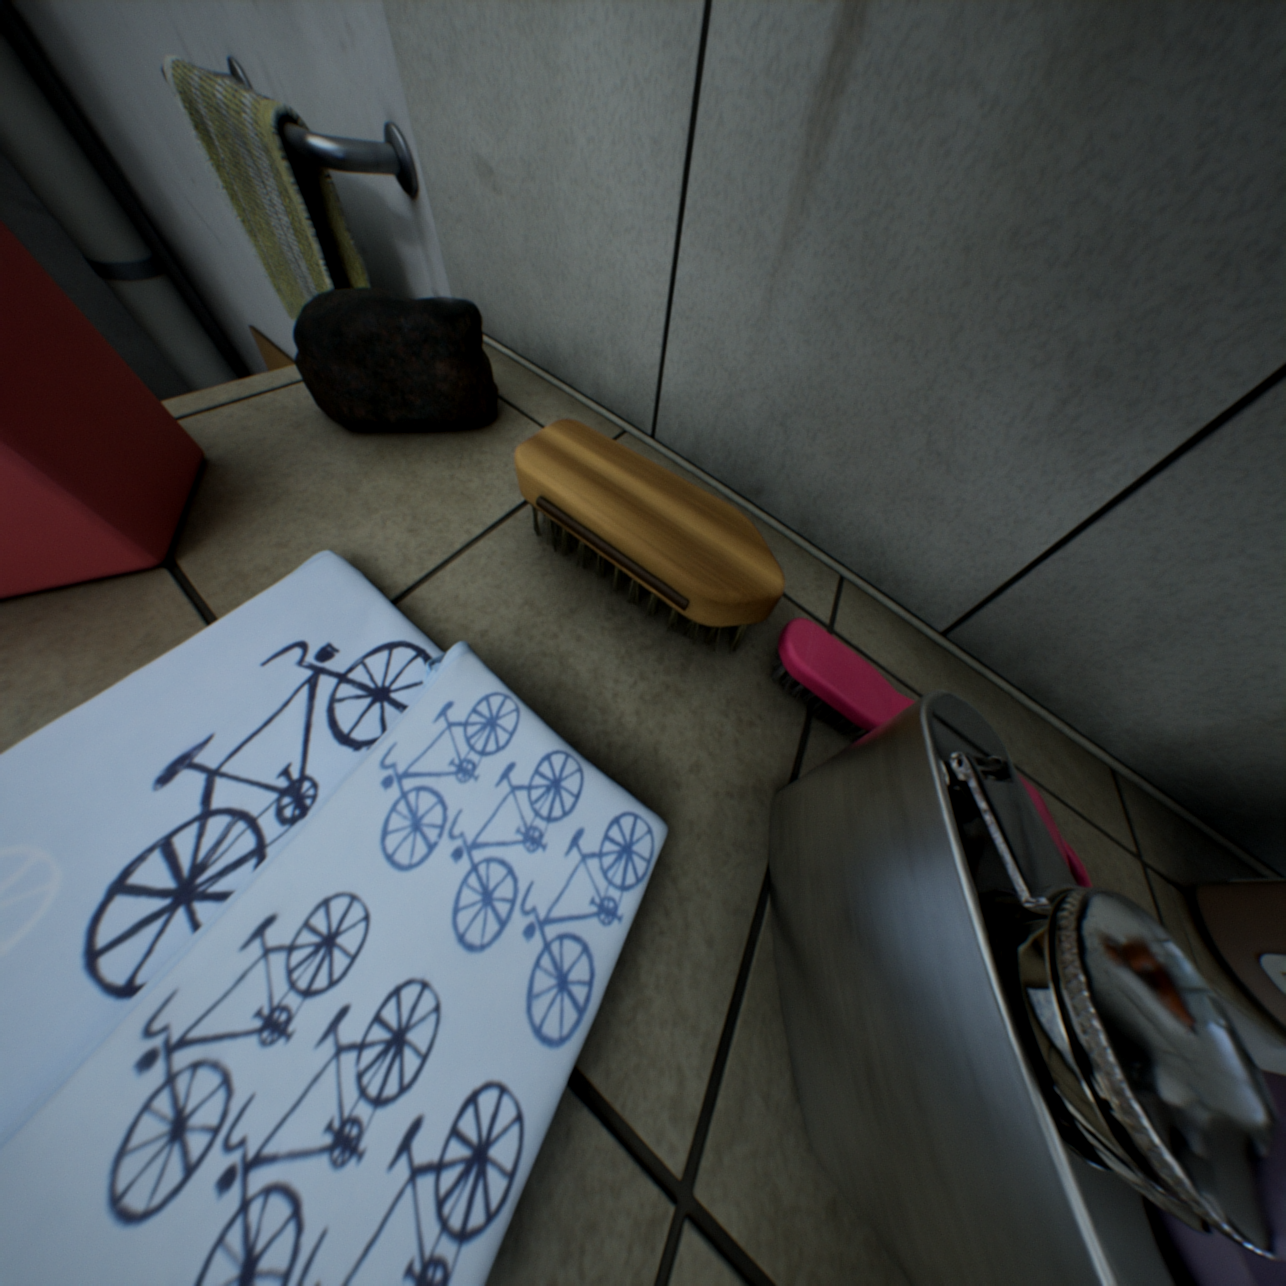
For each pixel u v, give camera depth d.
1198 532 0.117
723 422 0.204
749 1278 0.071
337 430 0.184
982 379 0.130
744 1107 0.085
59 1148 0.053
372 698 0.110
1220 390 0.098
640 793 0.121
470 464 0.192
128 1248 0.050
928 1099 0.051
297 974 0.072
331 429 0.184
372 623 0.123
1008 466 0.139
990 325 0.120
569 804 0.098
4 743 0.087
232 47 0.261
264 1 0.220
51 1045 0.062
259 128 0.203
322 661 0.111
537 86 0.157
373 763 0.091
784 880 0.104
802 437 0.183
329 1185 0.058
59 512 0.098
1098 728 0.173
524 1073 0.069
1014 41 0.088
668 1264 0.070
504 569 0.159
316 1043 0.067
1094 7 0.079
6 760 0.077
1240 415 0.099
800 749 0.144
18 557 0.099
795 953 0.092
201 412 0.172
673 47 0.126
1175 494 0.115
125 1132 0.056
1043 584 0.154
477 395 0.197
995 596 0.170
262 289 0.511
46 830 0.074
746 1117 0.084
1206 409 0.102
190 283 0.742
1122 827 0.158
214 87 0.210
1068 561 0.144
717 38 0.118
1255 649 0.123
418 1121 0.064
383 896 0.081
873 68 0.104
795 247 0.140
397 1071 0.067
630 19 0.128
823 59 0.108
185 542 0.131
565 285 0.211
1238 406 0.099
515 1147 0.064
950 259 0.117
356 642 0.118
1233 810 0.156
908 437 0.155
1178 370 0.101
